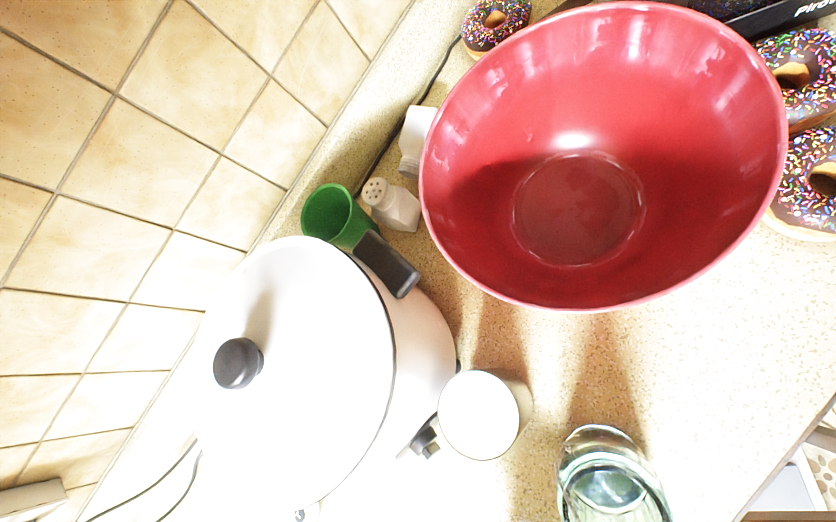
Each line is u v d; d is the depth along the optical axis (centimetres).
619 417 37.5
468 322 46.4
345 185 57.1
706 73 30.5
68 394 45.0
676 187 36.5
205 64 36.8
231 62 38.4
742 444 33.1
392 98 54.4
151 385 53.4
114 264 40.8
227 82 39.1
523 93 40.3
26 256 34.7
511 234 45.4
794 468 77.2
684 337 36.6
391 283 33.9
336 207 51.7
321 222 51.0
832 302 32.7
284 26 40.3
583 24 33.9
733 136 29.6
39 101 29.8
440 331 40.8
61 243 36.1
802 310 33.4
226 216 47.6
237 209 48.2
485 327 45.3
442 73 56.8
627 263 38.2
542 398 40.9
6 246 33.2
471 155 42.3
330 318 30.2
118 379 48.9
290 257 34.5
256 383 30.6
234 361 28.3
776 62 35.1
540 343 42.2
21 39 27.5
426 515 43.4
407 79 54.5
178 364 54.9
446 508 42.6
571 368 40.3
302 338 30.0
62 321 40.0
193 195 43.0
